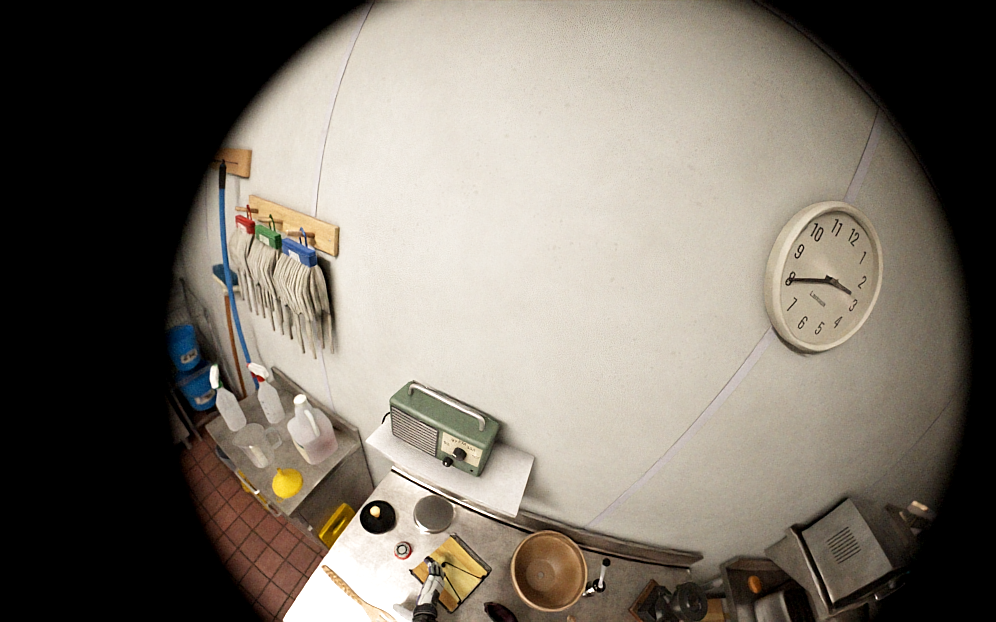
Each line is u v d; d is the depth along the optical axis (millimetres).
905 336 380
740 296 437
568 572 755
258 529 709
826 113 237
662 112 314
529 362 570
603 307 490
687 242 411
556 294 490
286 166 390
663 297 463
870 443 549
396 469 849
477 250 468
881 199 274
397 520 697
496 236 451
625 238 425
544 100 327
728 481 680
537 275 477
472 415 523
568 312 504
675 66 268
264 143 347
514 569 648
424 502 748
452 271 494
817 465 615
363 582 480
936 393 414
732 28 204
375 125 354
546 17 243
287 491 528
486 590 636
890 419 495
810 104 239
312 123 338
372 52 265
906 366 412
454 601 552
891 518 653
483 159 385
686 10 204
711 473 668
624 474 707
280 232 486
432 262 489
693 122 313
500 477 612
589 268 459
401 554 598
